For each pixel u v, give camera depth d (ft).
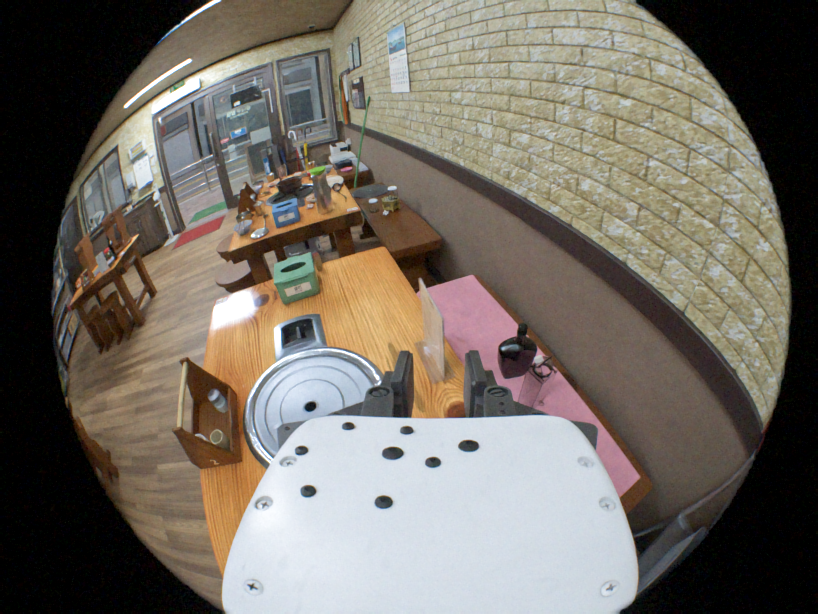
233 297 3.271
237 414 2.044
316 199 4.681
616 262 2.278
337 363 2.441
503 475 0.213
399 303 2.990
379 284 3.242
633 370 2.397
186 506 2.911
